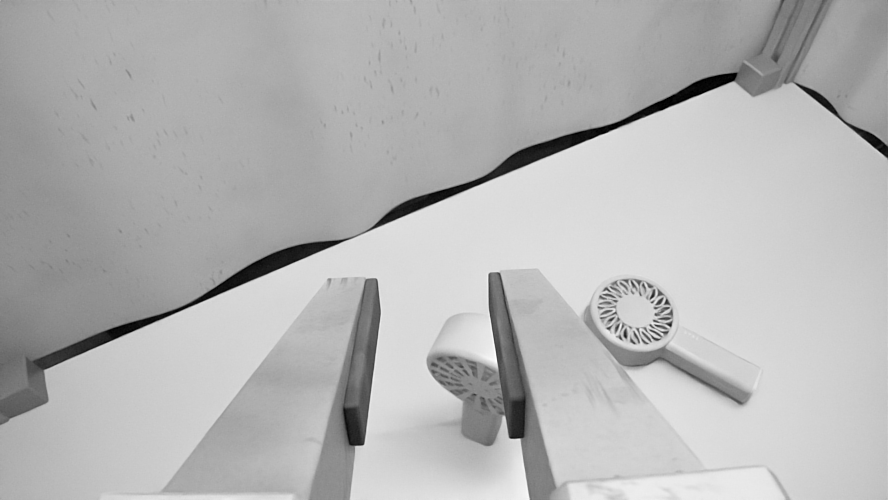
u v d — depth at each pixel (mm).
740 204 641
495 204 646
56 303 507
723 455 481
